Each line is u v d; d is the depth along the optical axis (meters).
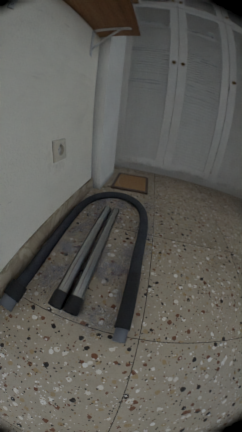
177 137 0.966
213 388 0.103
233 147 0.833
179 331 0.272
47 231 0.499
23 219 0.375
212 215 0.754
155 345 0.247
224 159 0.924
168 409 0.087
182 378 0.159
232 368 0.133
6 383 0.103
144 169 1.274
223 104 0.655
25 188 0.355
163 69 0.649
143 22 0.336
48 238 0.474
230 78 0.473
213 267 0.445
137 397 0.132
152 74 0.698
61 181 0.539
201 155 0.987
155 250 0.511
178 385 0.144
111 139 0.851
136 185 0.950
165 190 0.963
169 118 0.891
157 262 0.466
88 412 0.092
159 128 0.974
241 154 0.831
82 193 0.749
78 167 0.650
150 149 1.093
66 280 0.352
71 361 0.204
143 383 0.164
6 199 0.295
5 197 0.291
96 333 0.272
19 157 0.299
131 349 0.241
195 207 0.810
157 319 0.306
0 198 0.275
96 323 0.294
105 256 0.475
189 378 0.154
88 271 0.384
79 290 0.333
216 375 0.136
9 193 0.301
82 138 0.600
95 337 0.263
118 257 0.476
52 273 0.399
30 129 0.298
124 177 1.055
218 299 0.336
